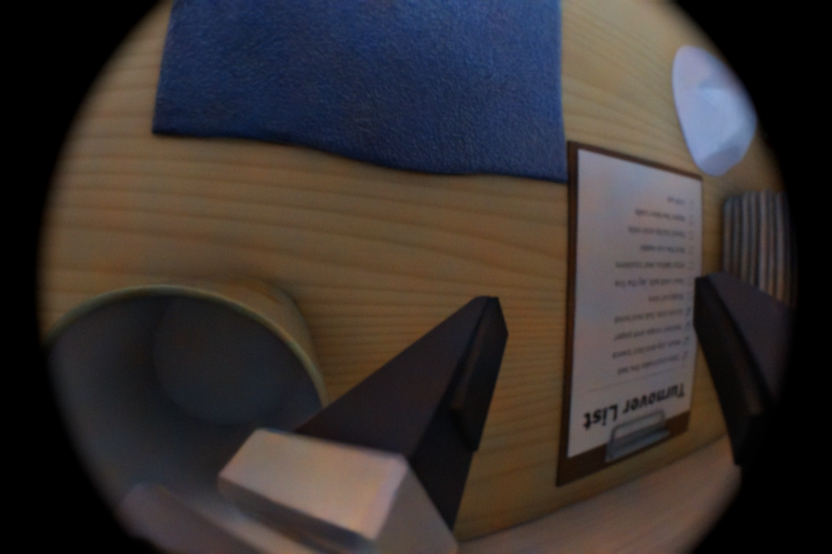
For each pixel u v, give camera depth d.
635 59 0.314
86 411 0.106
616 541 0.265
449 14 0.232
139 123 0.171
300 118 0.200
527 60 0.258
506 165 0.255
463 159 0.241
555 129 0.271
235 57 0.184
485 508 0.275
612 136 0.304
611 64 0.300
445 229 0.245
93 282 0.168
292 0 0.193
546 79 0.265
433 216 0.241
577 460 0.307
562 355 0.294
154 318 0.169
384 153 0.220
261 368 0.203
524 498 0.290
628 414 0.330
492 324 0.070
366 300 0.227
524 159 0.261
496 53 0.248
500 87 0.251
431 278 0.244
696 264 0.360
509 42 0.252
